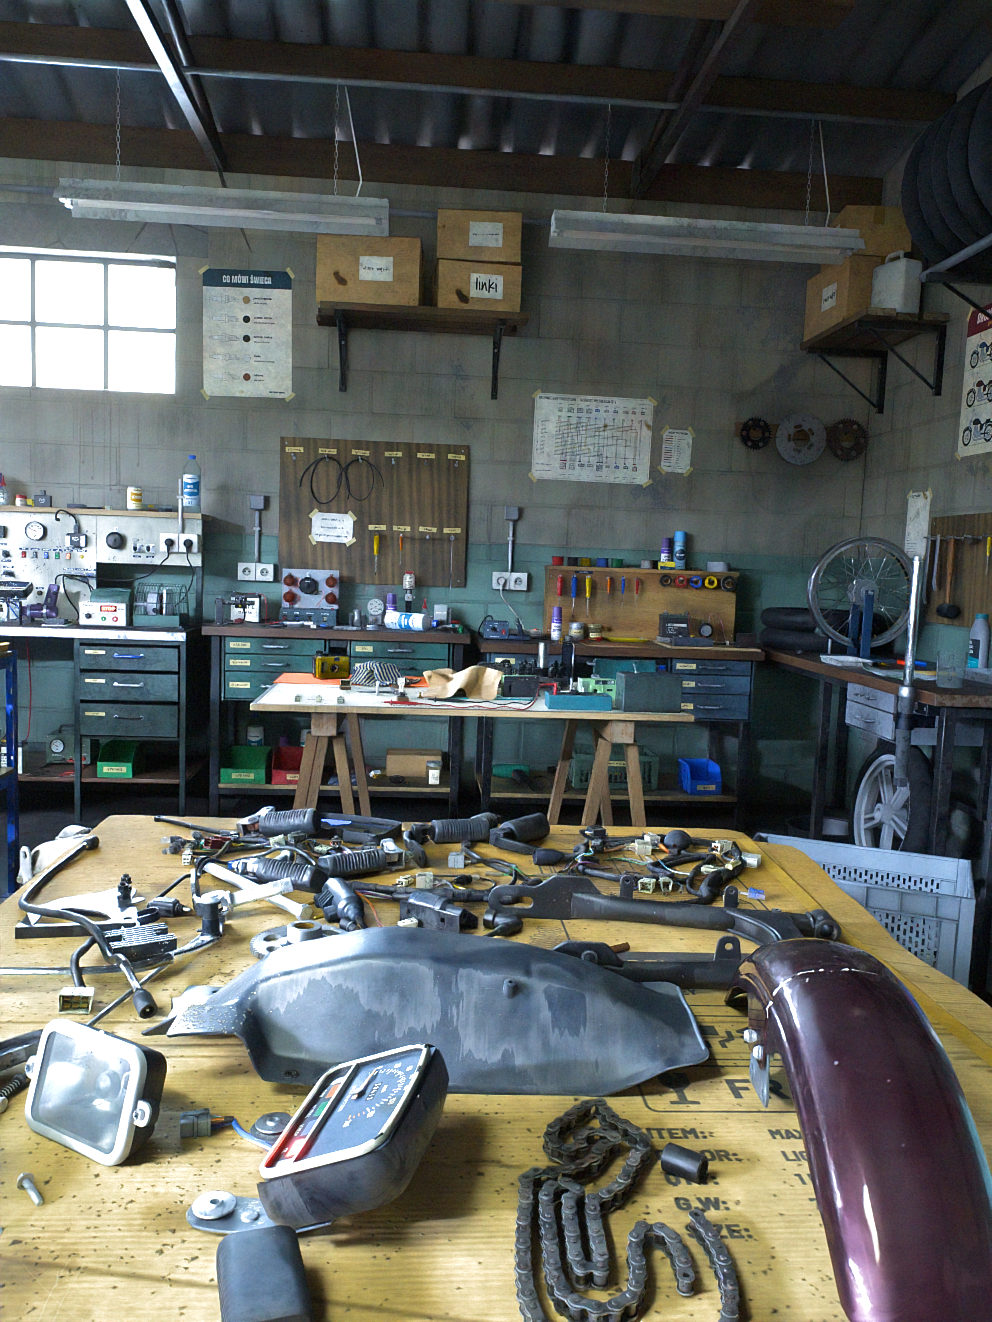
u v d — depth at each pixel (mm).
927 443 4690
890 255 4569
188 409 5054
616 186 5126
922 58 4340
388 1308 671
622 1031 985
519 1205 759
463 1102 930
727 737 5436
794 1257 736
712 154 5158
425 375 5125
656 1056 970
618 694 3045
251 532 5139
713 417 5254
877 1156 719
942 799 3373
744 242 4251
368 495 5108
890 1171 711
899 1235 684
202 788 5255
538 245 5099
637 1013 1003
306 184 4987
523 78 4410
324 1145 742
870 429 5284
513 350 5143
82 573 4857
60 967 1122
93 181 4029
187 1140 854
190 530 4877
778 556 5356
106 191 3994
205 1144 849
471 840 1780
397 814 4975
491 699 3115
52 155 4913
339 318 4719
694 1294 695
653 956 1297
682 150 5075
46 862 2230
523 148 5093
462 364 5131
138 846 1691
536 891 1413
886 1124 735
